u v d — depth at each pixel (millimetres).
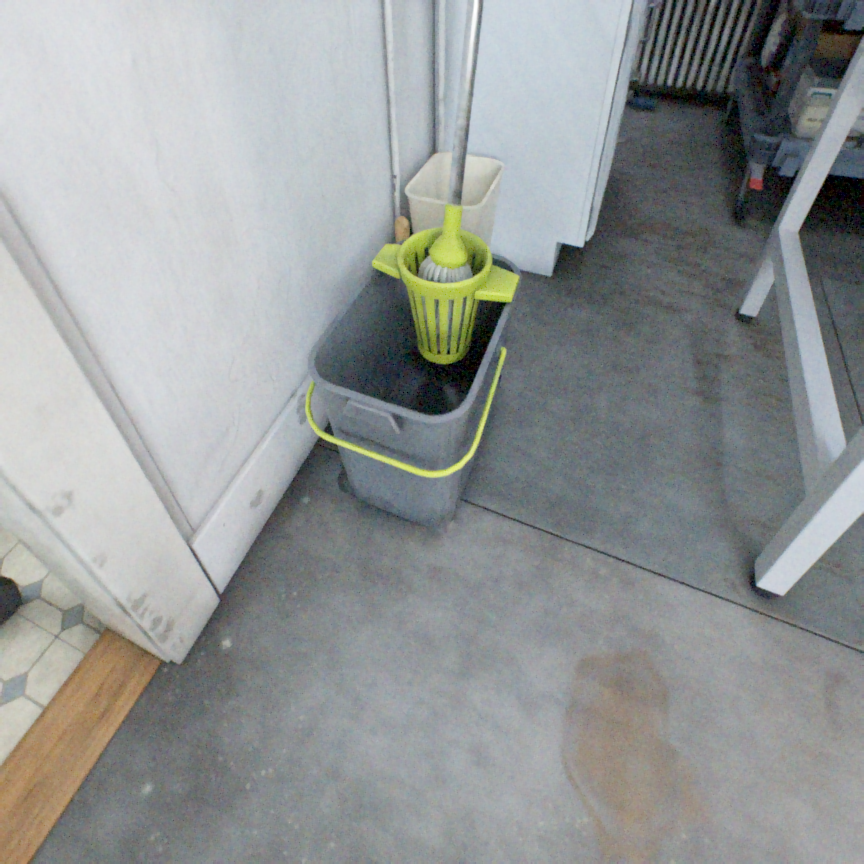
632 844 601
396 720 688
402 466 725
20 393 436
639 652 744
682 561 840
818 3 1257
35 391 448
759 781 642
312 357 753
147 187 531
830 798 632
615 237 1535
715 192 1736
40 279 449
